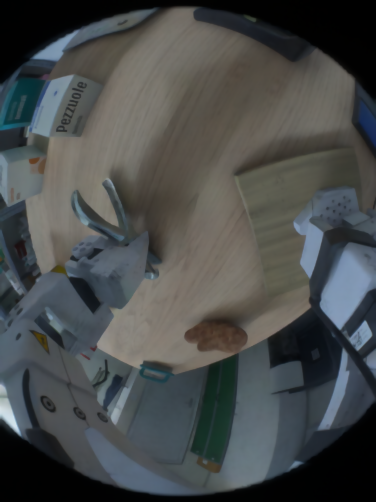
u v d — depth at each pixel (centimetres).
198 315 25.9
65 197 19.2
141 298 27.0
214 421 83.9
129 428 75.2
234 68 6.2
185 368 48.2
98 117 11.8
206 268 19.9
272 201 12.0
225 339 20.6
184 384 147.0
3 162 8.2
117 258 10.7
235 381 111.5
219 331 22.1
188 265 20.4
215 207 15.5
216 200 15.1
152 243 19.8
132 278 11.1
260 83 6.7
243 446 32.8
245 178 11.7
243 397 83.7
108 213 18.9
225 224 16.2
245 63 5.3
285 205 11.8
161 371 48.5
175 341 34.3
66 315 6.9
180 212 16.7
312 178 9.5
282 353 68.2
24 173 12.9
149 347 41.7
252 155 11.7
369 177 6.2
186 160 13.6
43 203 21.1
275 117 8.6
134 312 30.7
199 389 142.9
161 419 96.6
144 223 18.5
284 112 7.9
